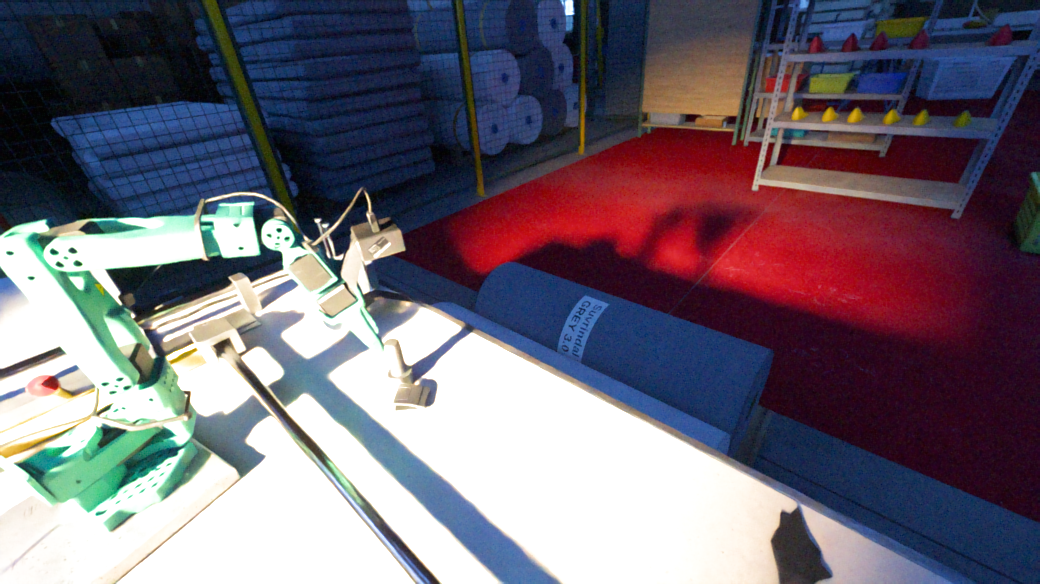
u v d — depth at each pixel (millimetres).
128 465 405
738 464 394
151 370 389
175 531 377
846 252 2363
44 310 312
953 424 1352
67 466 348
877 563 315
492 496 385
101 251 308
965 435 1315
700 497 369
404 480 406
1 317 646
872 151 3980
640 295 2145
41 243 305
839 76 4064
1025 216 2309
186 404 414
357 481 409
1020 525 1081
